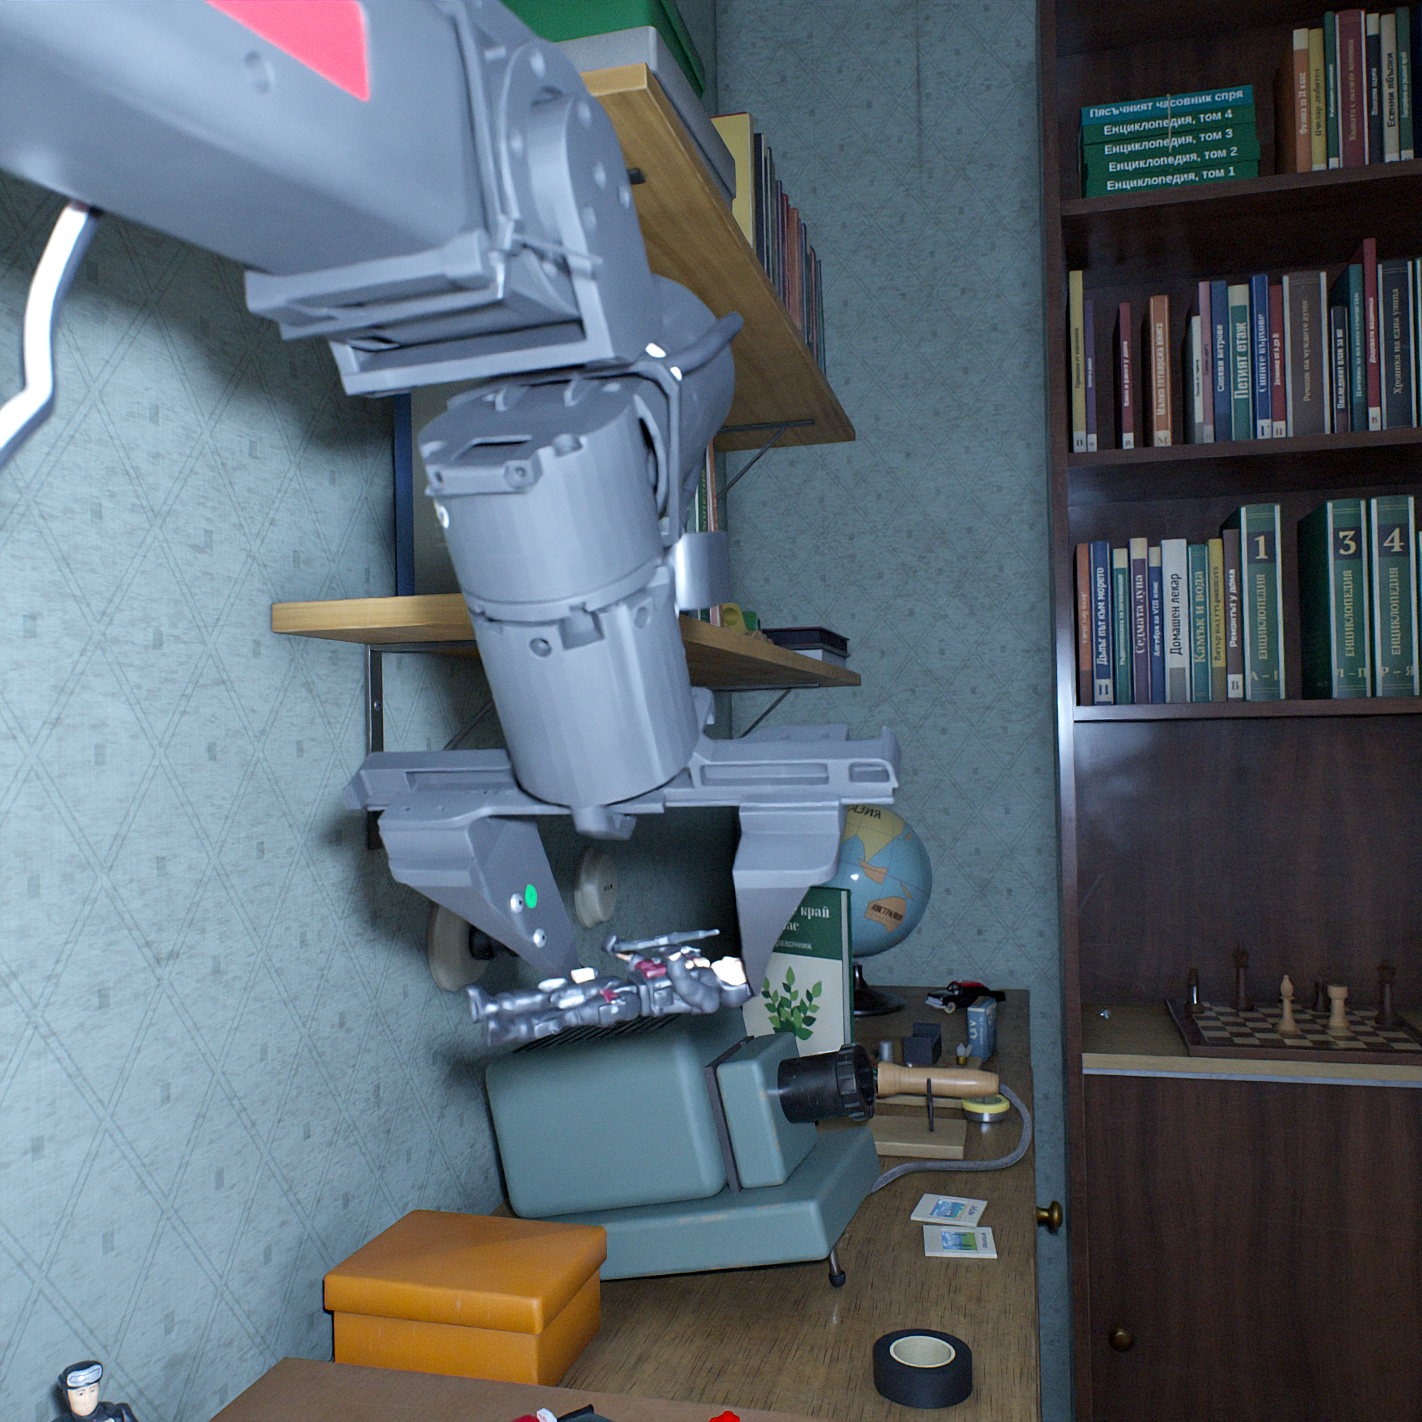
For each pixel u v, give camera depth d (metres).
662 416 0.338
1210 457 1.509
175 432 0.684
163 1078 0.661
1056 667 1.544
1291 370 1.548
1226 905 1.763
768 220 1.401
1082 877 1.811
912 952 1.895
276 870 0.765
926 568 1.894
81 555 0.613
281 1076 0.765
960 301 1.884
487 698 1.072
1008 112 1.869
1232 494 1.756
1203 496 1.766
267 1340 0.744
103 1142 0.617
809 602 1.937
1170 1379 1.511
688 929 1.684
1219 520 1.769
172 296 0.684
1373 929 1.717
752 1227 0.790
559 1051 0.863
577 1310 0.764
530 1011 0.397
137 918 0.645
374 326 0.298
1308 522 1.628
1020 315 1.863
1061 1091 1.841
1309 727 1.739
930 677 1.891
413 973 0.931
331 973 0.822
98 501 0.625
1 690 0.563
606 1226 0.826
